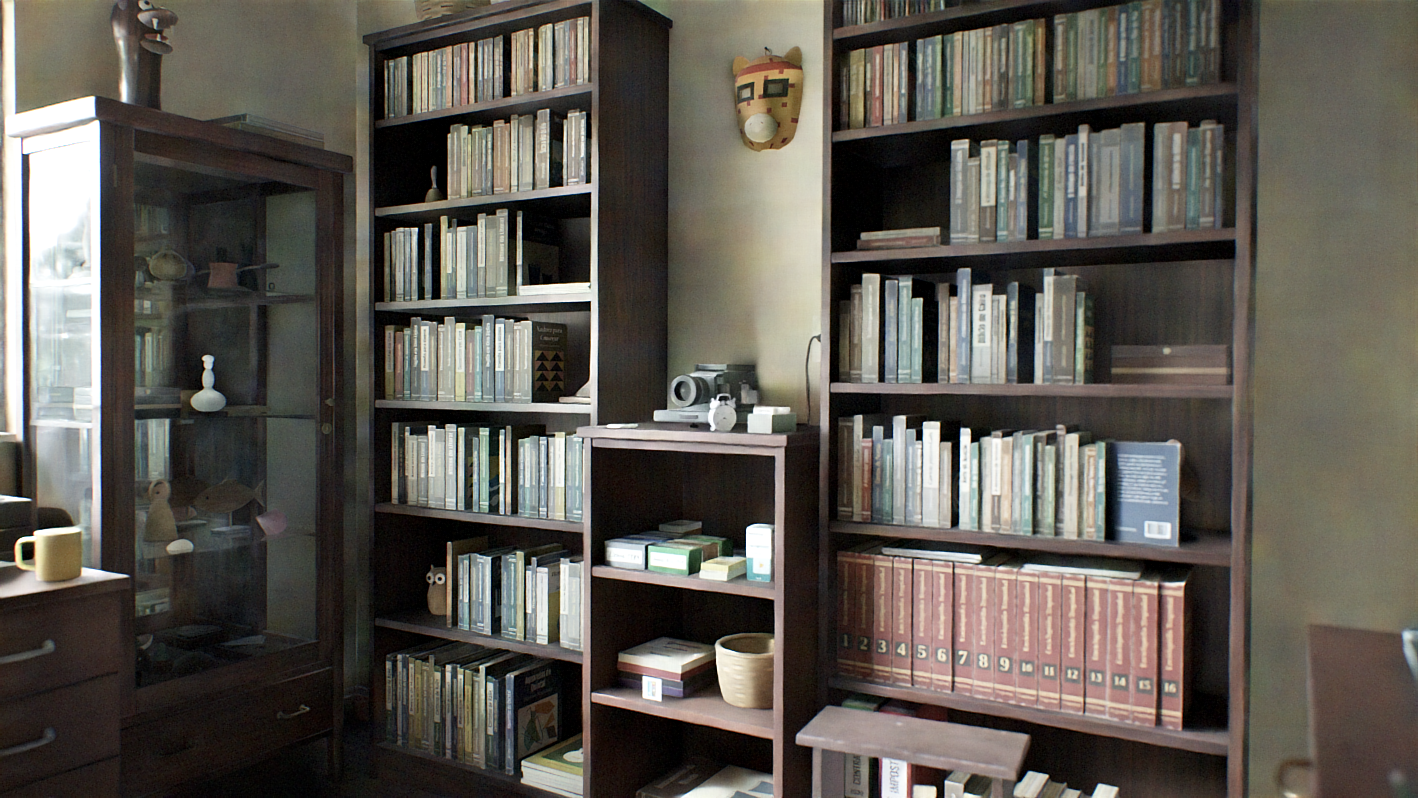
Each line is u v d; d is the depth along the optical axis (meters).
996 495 2.022
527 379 2.633
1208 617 2.077
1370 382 1.951
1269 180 2.034
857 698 2.219
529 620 2.647
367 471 3.387
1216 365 1.870
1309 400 2.003
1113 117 1.942
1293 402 2.017
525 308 2.774
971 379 2.044
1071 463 1.944
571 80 2.549
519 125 2.640
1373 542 1.952
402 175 2.961
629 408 2.598
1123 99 1.862
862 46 2.198
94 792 2.043
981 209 2.028
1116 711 1.908
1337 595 1.983
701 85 2.708
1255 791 2.059
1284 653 2.030
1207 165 1.822
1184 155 1.840
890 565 2.132
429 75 2.809
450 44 2.803
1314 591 2.003
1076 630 1.944
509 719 2.688
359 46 3.383
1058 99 1.951
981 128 2.033
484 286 2.708
